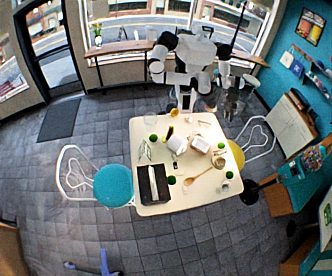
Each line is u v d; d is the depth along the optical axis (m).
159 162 0.842
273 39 1.664
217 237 1.200
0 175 1.062
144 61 1.908
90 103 2.079
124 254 1.028
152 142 0.914
